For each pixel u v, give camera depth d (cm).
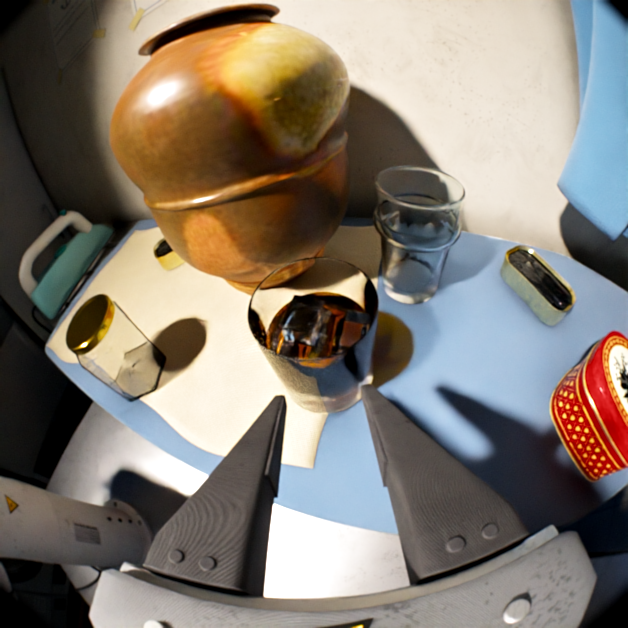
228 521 5.6
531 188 26.9
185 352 27.6
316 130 15.5
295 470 19.1
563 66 11.7
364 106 27.4
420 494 5.9
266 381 24.4
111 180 47.6
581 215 25.2
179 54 9.6
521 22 10.2
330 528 23.9
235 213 17.4
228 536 5.1
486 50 15.8
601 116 9.4
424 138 28.4
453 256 31.3
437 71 20.7
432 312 26.7
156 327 30.5
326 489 17.9
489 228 34.6
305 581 19.5
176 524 5.3
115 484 27.5
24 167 42.9
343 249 34.2
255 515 6.0
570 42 8.2
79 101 29.6
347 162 21.7
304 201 18.8
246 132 13.0
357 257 33.0
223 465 8.1
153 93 10.2
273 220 18.6
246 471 7.8
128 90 10.7
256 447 9.1
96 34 16.9
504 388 20.3
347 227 37.1
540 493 13.3
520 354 21.9
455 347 23.8
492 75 18.1
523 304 25.3
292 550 22.4
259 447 9.1
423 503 5.6
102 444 31.8
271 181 16.4
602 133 10.4
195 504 6.2
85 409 119.8
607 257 26.7
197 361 26.7
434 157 29.9
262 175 16.1
